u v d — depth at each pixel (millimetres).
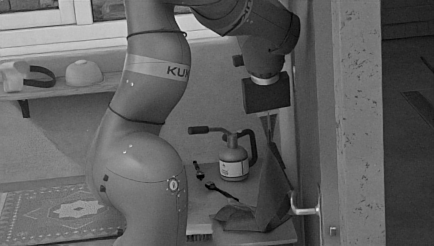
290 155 3048
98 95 2959
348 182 1365
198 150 3038
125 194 1819
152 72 1824
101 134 1885
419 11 7482
